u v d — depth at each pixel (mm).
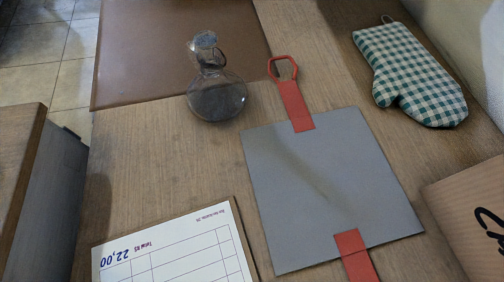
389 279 335
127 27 574
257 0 628
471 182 303
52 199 383
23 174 324
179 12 602
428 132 446
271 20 591
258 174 401
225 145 430
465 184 311
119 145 428
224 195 388
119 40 553
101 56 529
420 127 451
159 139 434
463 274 339
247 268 336
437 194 358
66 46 1577
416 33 574
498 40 435
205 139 435
